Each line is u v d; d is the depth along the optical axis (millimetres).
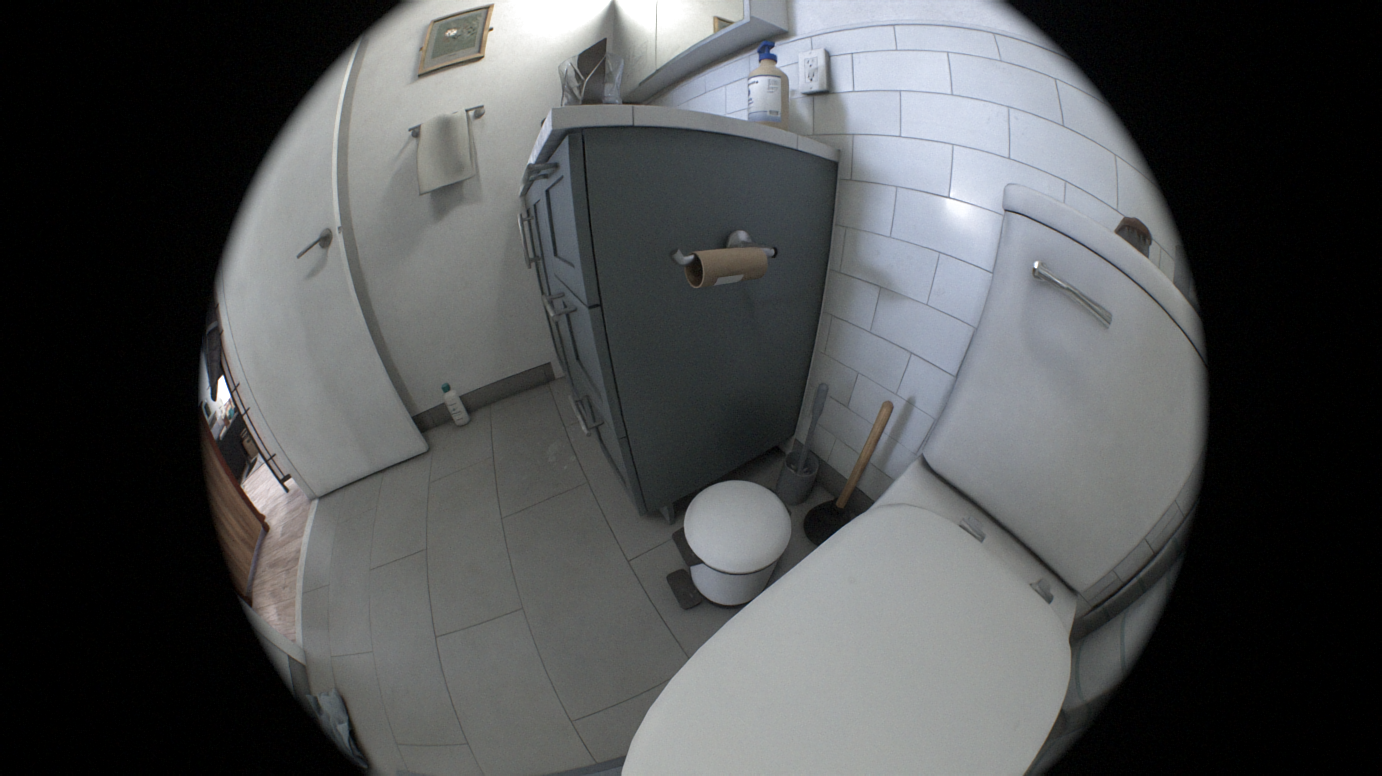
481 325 1017
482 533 694
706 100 605
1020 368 216
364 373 636
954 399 311
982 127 191
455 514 729
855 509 758
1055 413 185
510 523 734
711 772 102
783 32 315
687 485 707
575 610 563
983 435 279
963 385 293
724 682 165
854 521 283
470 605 517
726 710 145
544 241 638
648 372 479
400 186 521
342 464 667
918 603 192
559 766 249
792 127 474
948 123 234
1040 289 167
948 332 417
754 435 761
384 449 793
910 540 247
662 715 143
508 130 660
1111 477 112
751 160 368
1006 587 174
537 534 717
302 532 424
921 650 156
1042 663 83
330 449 607
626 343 429
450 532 675
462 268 858
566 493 836
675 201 351
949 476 337
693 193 357
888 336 529
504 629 491
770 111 340
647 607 585
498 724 292
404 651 340
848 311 588
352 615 327
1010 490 252
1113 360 103
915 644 162
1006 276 199
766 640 191
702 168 341
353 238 481
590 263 340
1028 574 206
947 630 163
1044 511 205
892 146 341
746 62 438
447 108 451
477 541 670
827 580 229
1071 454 169
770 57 280
